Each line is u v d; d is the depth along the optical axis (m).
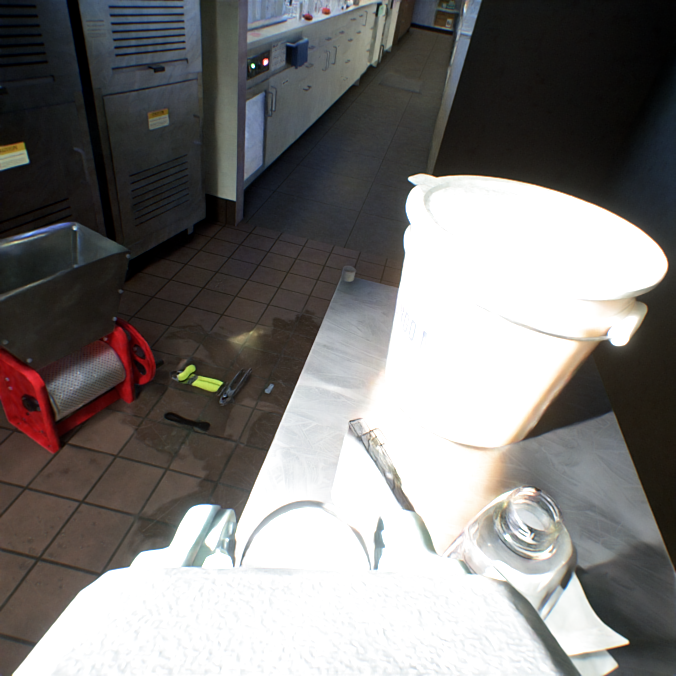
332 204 3.303
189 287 2.270
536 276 0.451
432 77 7.772
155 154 2.056
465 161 2.375
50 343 1.337
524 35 2.064
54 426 1.441
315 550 0.107
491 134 2.288
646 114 2.044
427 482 0.568
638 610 0.495
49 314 1.296
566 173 2.321
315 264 2.626
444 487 0.567
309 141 4.301
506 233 0.534
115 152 1.856
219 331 2.051
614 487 0.610
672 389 1.407
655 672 0.454
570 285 0.447
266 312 2.210
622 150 2.174
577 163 2.289
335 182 3.632
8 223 1.562
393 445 0.603
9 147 1.487
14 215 1.571
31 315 1.255
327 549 0.107
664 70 2.000
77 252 1.520
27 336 1.271
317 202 3.289
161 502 1.413
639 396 1.553
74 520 1.341
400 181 3.869
